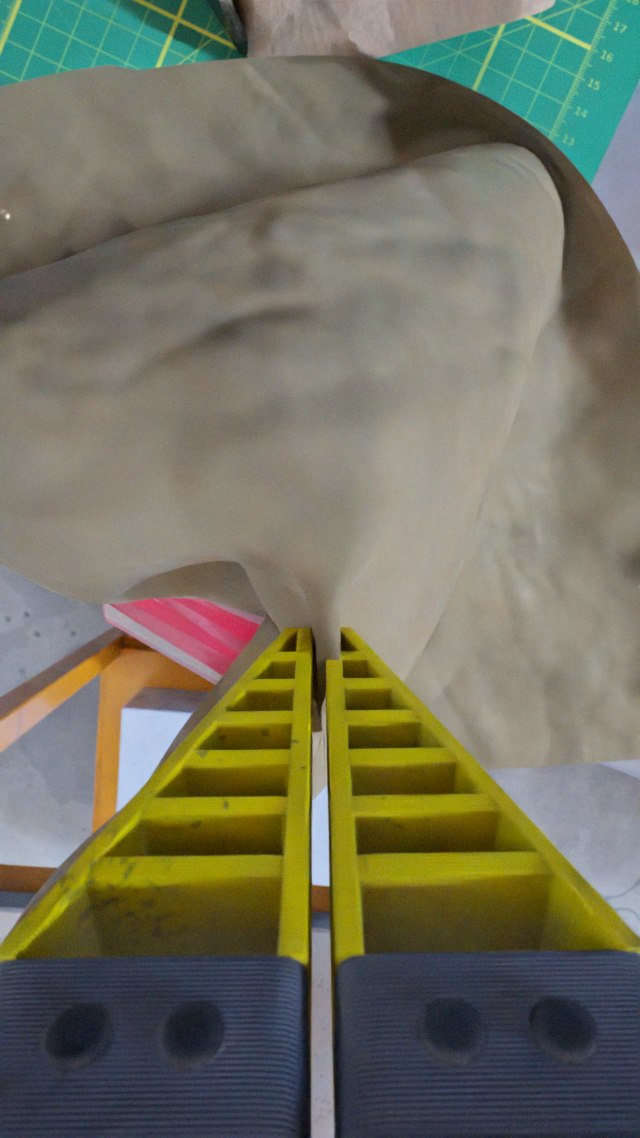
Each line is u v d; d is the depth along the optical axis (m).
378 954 0.055
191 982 0.053
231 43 0.243
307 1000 0.055
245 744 0.089
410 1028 0.050
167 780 0.077
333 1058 0.063
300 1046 0.050
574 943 0.062
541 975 0.053
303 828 0.069
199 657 0.163
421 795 0.074
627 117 0.250
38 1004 0.052
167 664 0.954
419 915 0.066
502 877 0.064
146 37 0.243
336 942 0.056
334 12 0.220
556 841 1.211
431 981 0.053
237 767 0.080
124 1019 0.051
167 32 0.243
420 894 0.065
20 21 0.242
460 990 0.052
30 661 1.172
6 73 0.243
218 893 0.064
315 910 0.355
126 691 0.956
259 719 0.089
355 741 0.089
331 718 0.088
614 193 0.253
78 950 0.063
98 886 0.064
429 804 0.073
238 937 0.067
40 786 1.190
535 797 1.204
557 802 1.206
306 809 0.072
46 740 1.184
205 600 0.147
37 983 0.053
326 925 0.340
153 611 0.155
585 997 0.052
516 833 0.069
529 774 1.201
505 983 0.053
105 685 0.971
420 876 0.064
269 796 0.074
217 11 0.232
